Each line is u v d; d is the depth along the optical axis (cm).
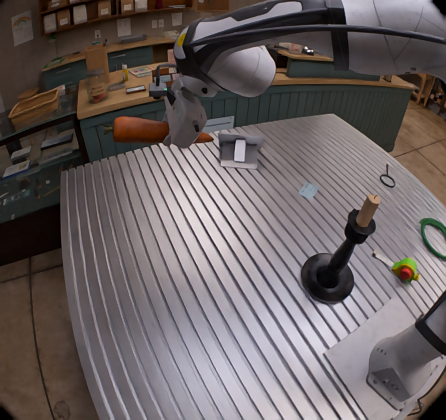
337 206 88.7
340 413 40.2
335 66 27.6
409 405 36.7
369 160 112.2
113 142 131.8
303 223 82.7
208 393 47.3
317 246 76.1
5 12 168.9
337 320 58.6
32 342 111.9
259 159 107.1
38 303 131.6
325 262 71.6
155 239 78.4
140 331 56.5
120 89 130.3
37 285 140.7
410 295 61.5
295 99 164.6
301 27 20.6
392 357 40.6
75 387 98.5
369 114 209.8
